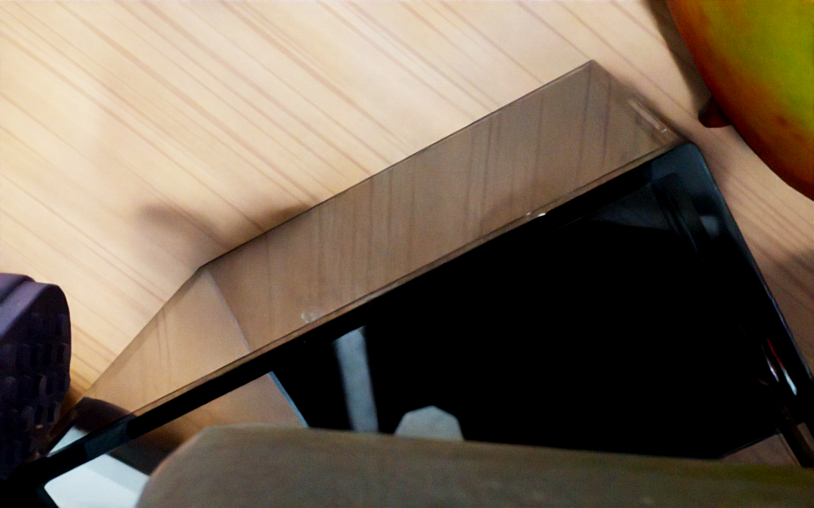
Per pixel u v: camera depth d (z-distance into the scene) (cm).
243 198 17.1
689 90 16.2
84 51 16.5
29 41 16.5
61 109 16.9
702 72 11.4
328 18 16.1
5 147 17.1
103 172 17.1
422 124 16.6
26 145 17.1
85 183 17.2
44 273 17.8
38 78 16.7
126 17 16.3
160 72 16.6
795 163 10.6
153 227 17.4
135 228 17.4
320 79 16.4
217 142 16.9
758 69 9.7
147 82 16.6
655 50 16.0
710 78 11.1
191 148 16.9
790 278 17.0
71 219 17.4
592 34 16.0
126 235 17.5
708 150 16.4
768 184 16.5
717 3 9.7
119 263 17.6
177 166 17.0
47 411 12.2
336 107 16.6
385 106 16.5
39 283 12.1
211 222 17.3
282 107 16.6
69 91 16.8
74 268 17.7
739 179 16.5
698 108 16.2
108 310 17.9
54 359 12.3
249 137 16.8
